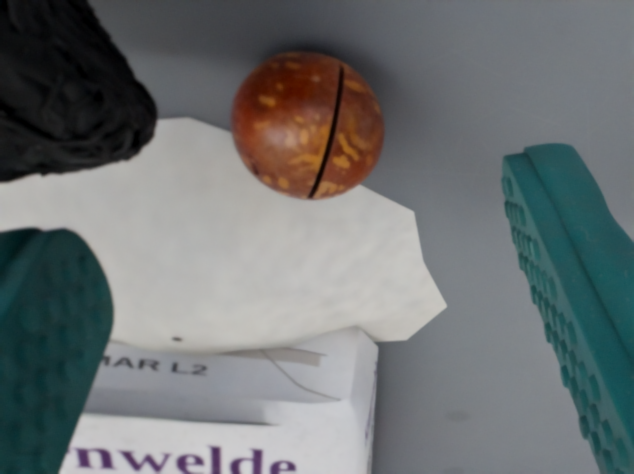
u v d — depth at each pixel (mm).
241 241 148
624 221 173
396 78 135
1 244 84
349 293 168
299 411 171
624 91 142
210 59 129
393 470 277
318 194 124
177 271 145
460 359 217
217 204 145
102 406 159
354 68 133
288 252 153
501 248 177
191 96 135
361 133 121
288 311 160
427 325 201
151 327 150
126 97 72
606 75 139
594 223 84
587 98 143
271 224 150
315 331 169
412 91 138
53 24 73
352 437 179
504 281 188
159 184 142
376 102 126
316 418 173
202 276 147
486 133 148
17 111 58
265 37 126
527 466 285
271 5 122
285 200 151
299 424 173
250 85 116
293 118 114
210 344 158
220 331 155
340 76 122
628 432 59
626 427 59
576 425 259
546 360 222
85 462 168
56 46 58
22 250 84
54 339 81
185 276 146
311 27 125
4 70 54
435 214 166
